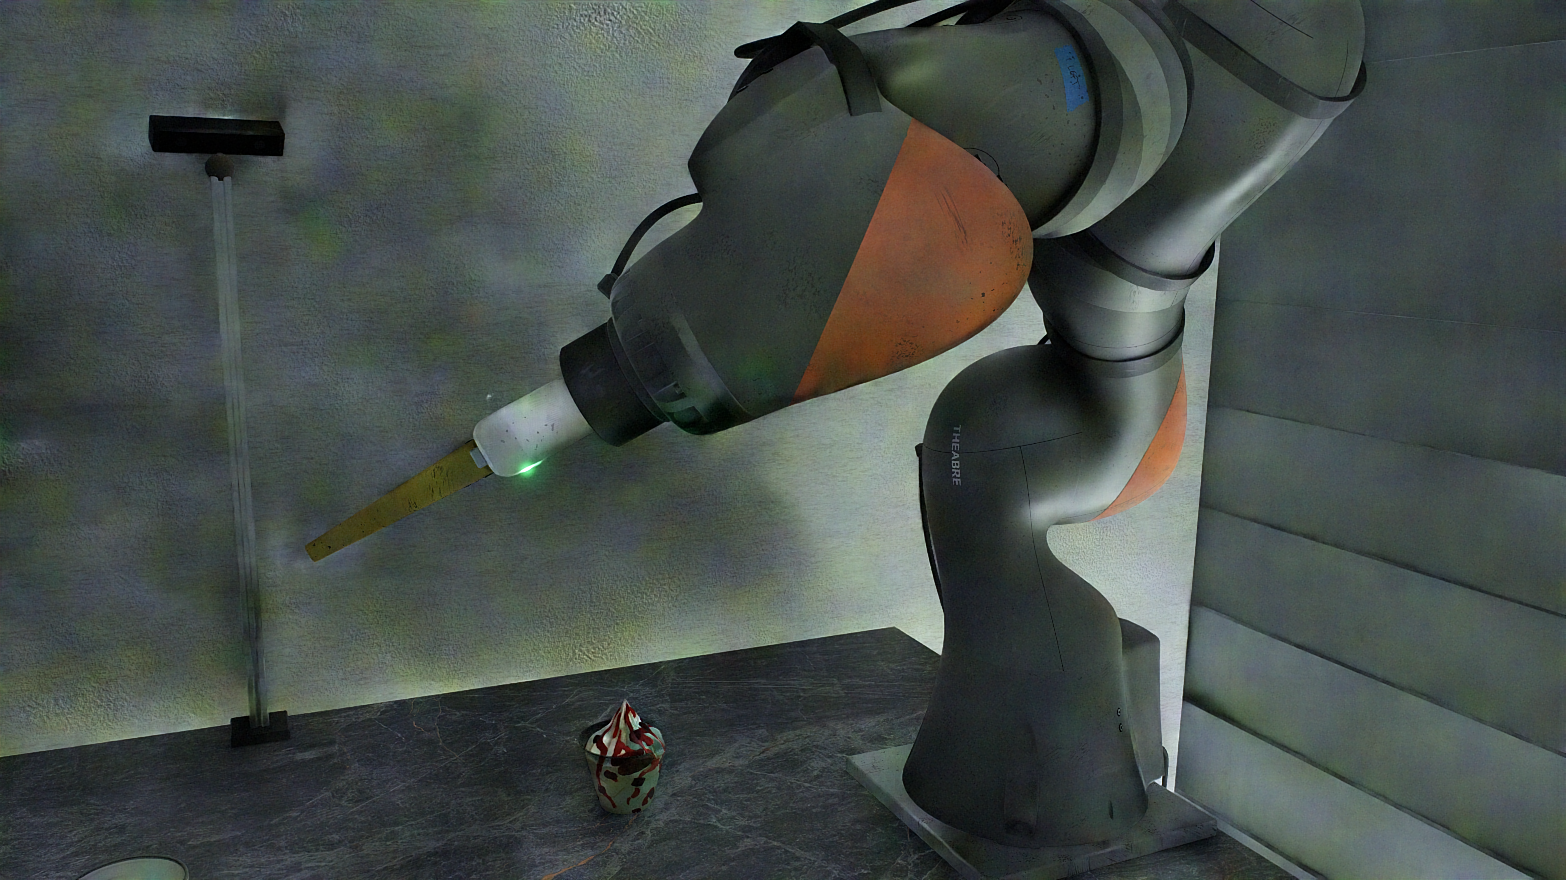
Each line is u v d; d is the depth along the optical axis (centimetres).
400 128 138.3
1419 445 166.0
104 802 115.4
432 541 148.5
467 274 144.6
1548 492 149.0
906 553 179.6
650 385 58.0
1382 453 170.8
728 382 57.5
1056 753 107.7
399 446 144.7
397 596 147.8
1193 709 208.9
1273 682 192.4
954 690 112.6
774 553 169.8
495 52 141.4
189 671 138.8
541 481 153.2
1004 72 62.7
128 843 108.0
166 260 130.3
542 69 144.1
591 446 155.3
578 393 59.9
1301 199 180.7
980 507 105.7
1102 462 104.4
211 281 132.6
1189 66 70.6
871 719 138.5
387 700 149.5
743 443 164.6
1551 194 146.0
